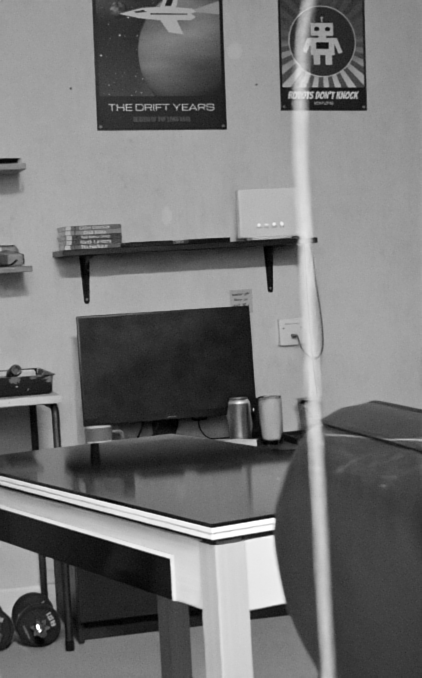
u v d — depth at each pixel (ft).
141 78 14.993
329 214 15.591
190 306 15.227
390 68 15.710
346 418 2.749
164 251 14.919
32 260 14.774
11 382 13.258
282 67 15.385
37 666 12.904
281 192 14.987
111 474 6.734
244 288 15.374
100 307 14.976
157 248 14.438
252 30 15.288
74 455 7.498
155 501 5.893
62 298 14.869
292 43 15.406
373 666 2.634
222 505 5.707
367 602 2.555
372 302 15.760
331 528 2.662
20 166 13.985
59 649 13.442
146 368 14.450
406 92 15.769
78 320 14.288
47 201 14.790
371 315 15.763
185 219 15.177
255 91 15.322
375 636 2.564
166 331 14.513
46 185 14.781
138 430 15.132
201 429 15.310
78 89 14.829
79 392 14.953
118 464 7.063
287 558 3.040
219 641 5.363
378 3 15.645
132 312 15.067
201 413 14.583
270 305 15.457
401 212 15.808
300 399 15.373
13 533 7.013
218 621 5.359
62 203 14.831
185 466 6.863
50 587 14.904
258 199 14.925
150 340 14.468
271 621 14.045
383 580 2.447
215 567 5.347
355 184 15.656
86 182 14.888
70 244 14.305
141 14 14.968
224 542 5.362
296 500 2.846
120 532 6.033
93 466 7.041
